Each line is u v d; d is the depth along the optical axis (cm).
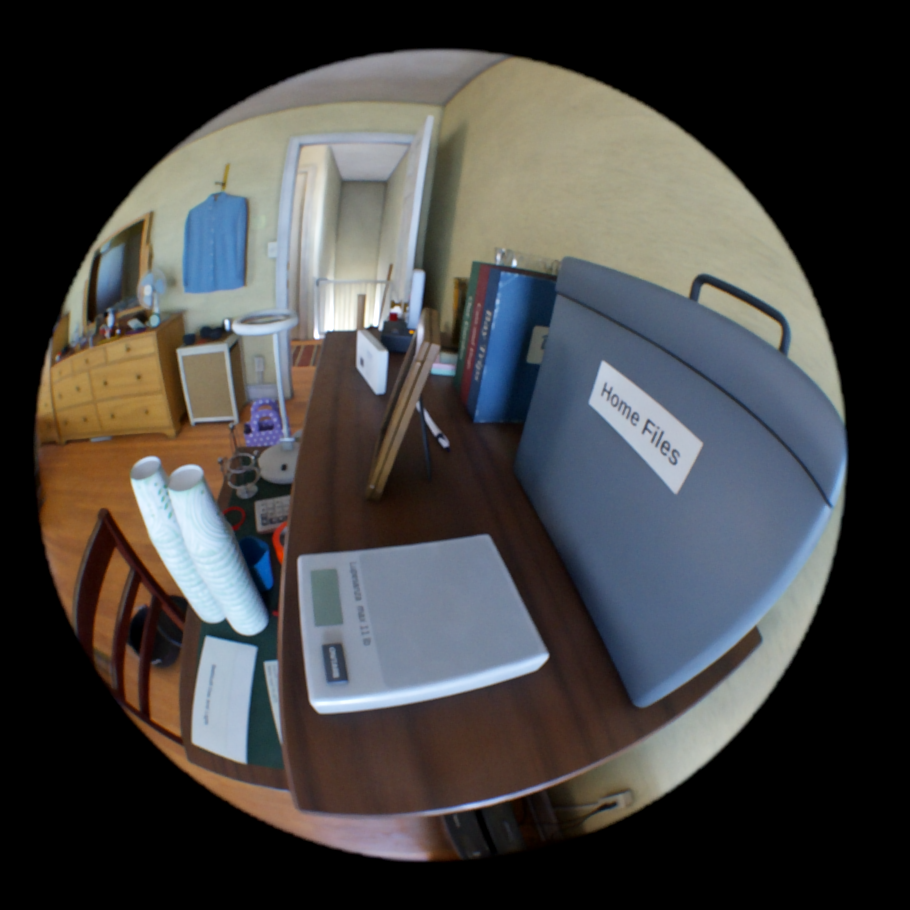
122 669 35.6
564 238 71.1
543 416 37.2
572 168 60.8
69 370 145.8
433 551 29.8
